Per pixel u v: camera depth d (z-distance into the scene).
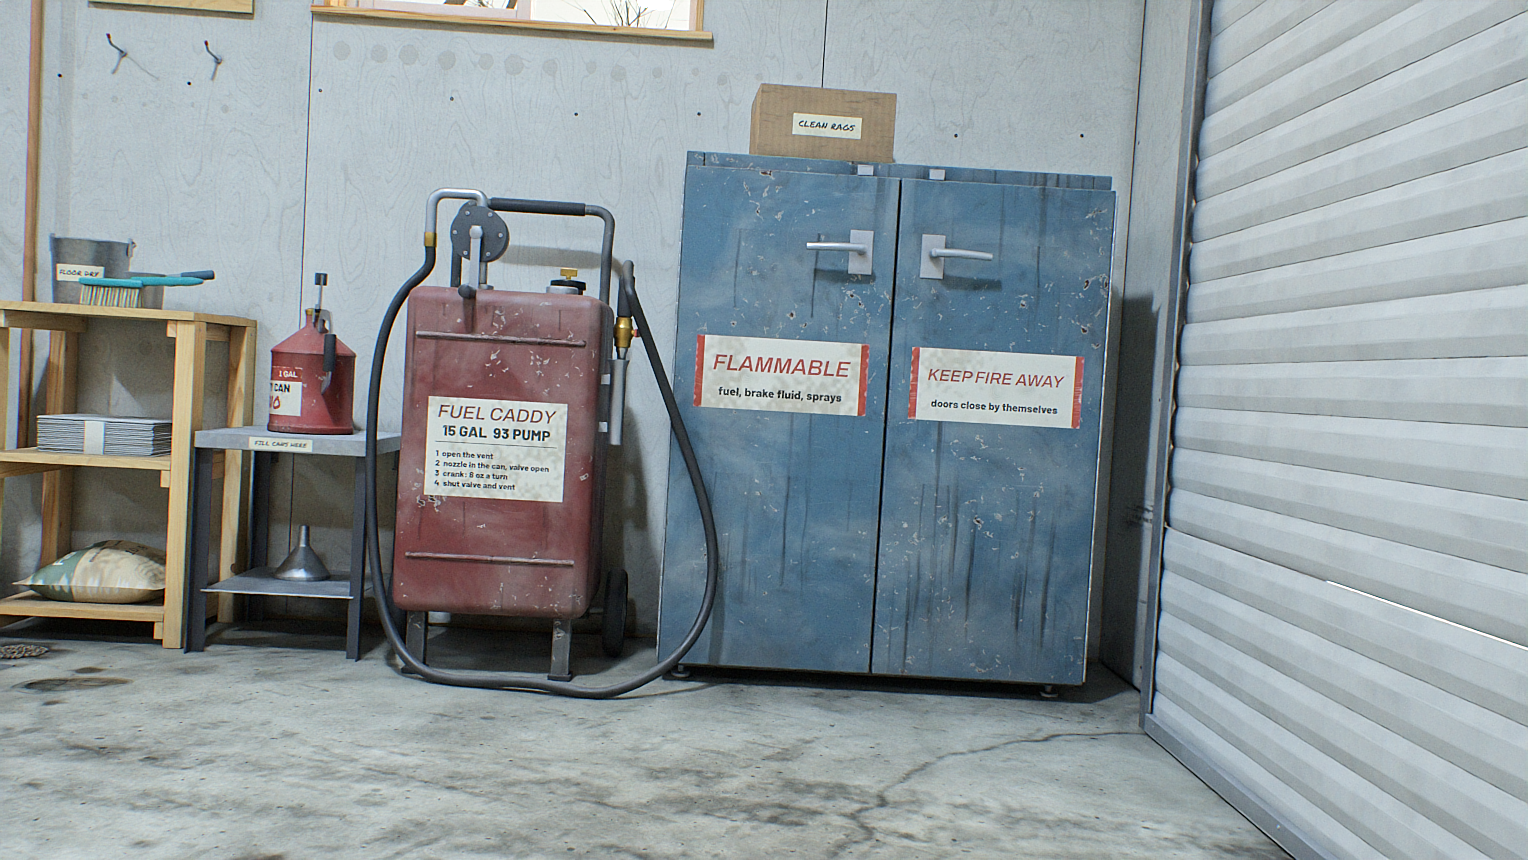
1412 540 1.725
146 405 3.227
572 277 3.234
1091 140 3.247
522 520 2.733
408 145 3.214
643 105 3.222
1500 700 1.500
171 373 3.225
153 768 2.063
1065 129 3.245
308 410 2.932
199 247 3.215
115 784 1.981
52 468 3.083
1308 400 2.043
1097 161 3.250
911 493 2.807
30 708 2.362
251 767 2.092
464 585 2.736
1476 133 1.645
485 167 3.220
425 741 2.284
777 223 2.779
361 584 2.846
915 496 2.807
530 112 3.217
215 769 2.073
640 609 3.269
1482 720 1.534
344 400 2.985
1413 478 1.732
